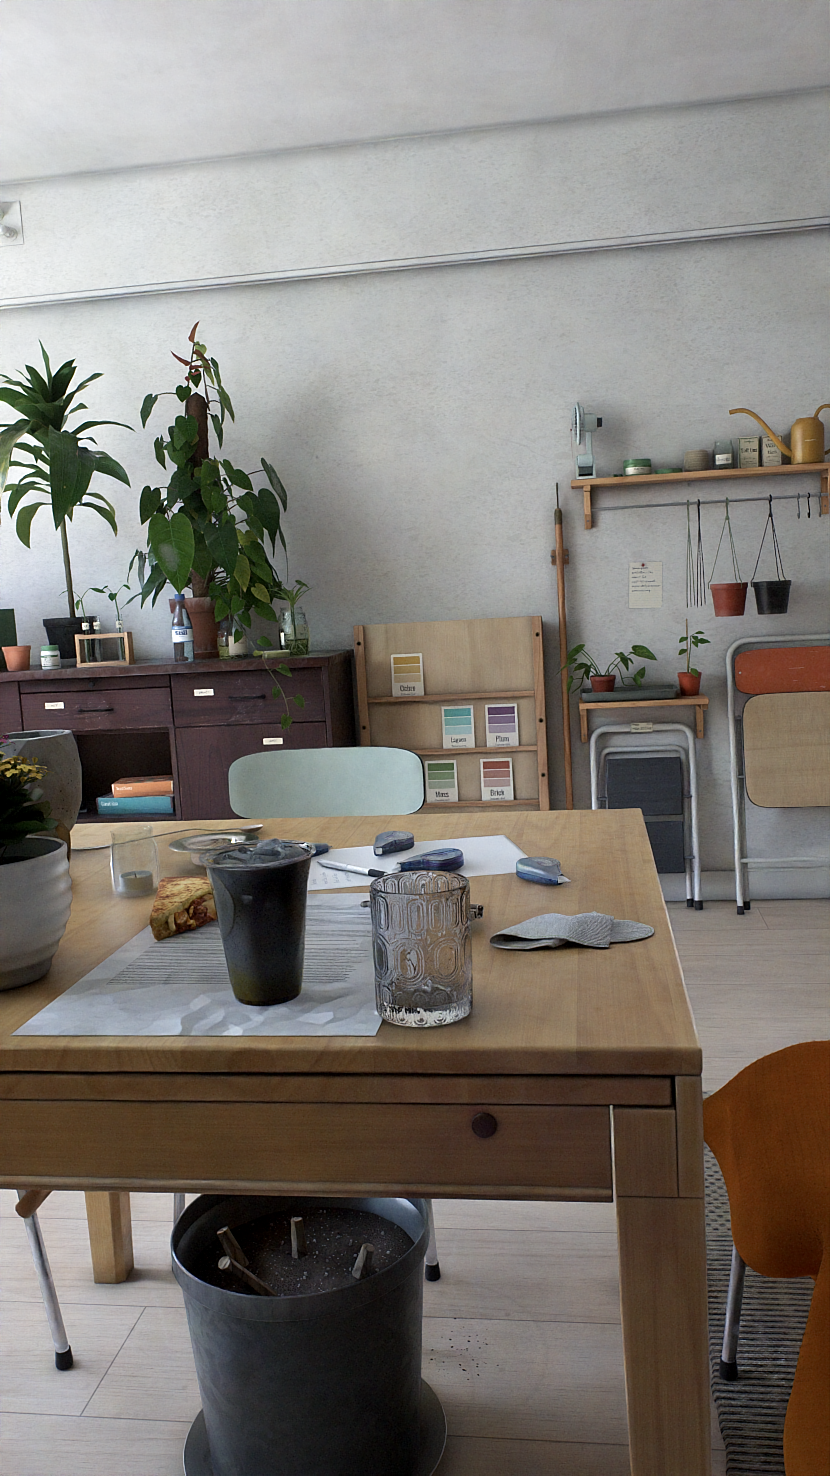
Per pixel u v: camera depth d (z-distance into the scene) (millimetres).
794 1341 1649
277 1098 890
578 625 3865
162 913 1176
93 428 4012
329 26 2899
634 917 1165
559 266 3723
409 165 3642
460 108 3440
